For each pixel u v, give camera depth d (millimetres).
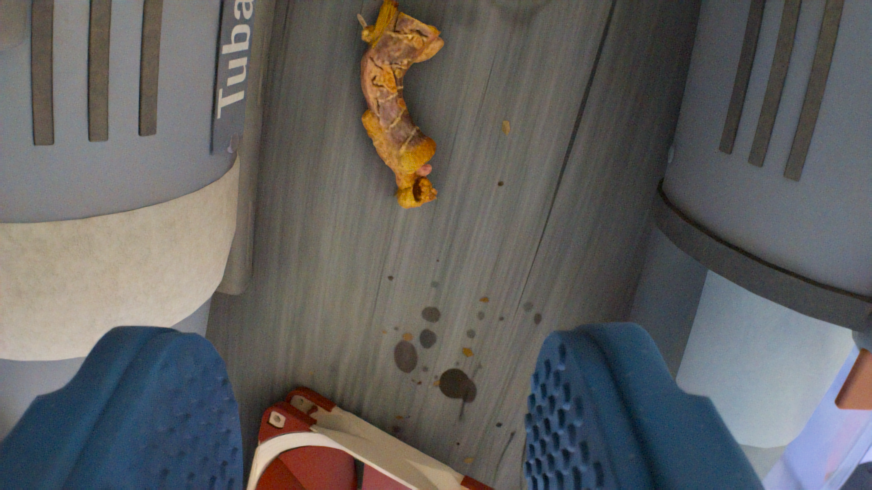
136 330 60
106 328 128
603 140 203
